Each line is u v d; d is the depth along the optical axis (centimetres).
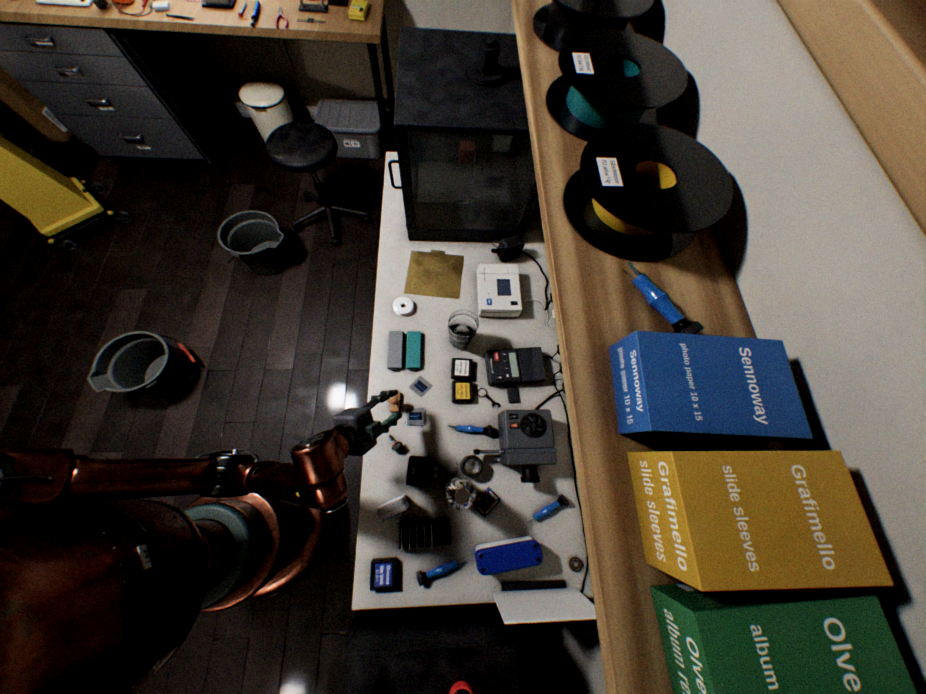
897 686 26.1
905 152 11.3
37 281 188.4
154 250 200.0
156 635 58.6
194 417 167.8
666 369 34.4
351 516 156.6
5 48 153.7
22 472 53.3
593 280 44.8
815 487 29.7
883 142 11.8
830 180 35.4
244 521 103.8
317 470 58.4
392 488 91.8
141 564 59.0
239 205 215.6
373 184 228.7
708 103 51.3
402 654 68.3
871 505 32.0
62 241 190.4
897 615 30.2
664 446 37.5
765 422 33.1
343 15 154.0
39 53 155.9
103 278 191.5
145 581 58.5
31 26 146.2
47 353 174.5
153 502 77.0
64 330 179.4
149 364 174.3
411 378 103.1
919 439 28.8
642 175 47.2
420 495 91.6
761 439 35.5
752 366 35.2
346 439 65.4
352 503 158.6
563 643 108.6
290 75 218.9
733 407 33.4
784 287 40.0
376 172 232.7
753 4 44.0
